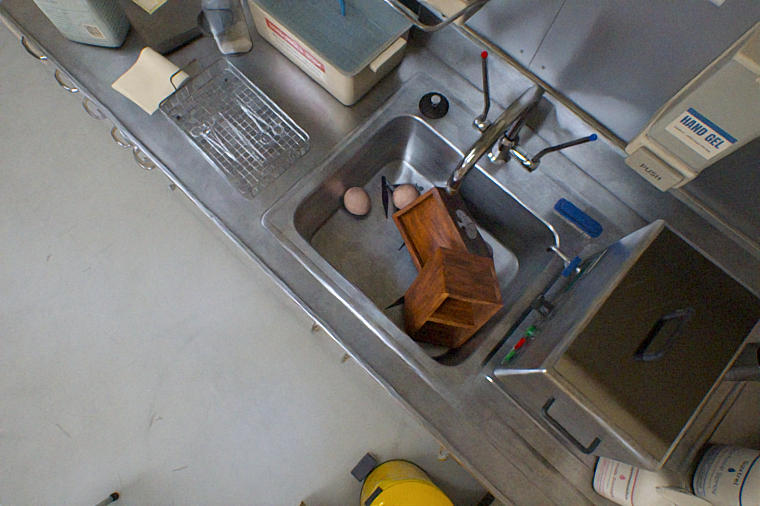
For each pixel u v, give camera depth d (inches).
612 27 26.44
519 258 40.28
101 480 61.39
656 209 33.17
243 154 35.77
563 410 25.08
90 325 67.00
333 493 61.41
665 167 25.49
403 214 37.95
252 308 68.05
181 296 68.37
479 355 31.75
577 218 33.37
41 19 39.03
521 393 29.06
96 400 64.16
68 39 38.23
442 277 31.50
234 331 67.09
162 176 73.64
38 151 74.57
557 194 35.14
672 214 32.41
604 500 29.58
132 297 68.22
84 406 63.92
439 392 31.00
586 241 34.23
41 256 69.74
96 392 64.45
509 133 32.64
